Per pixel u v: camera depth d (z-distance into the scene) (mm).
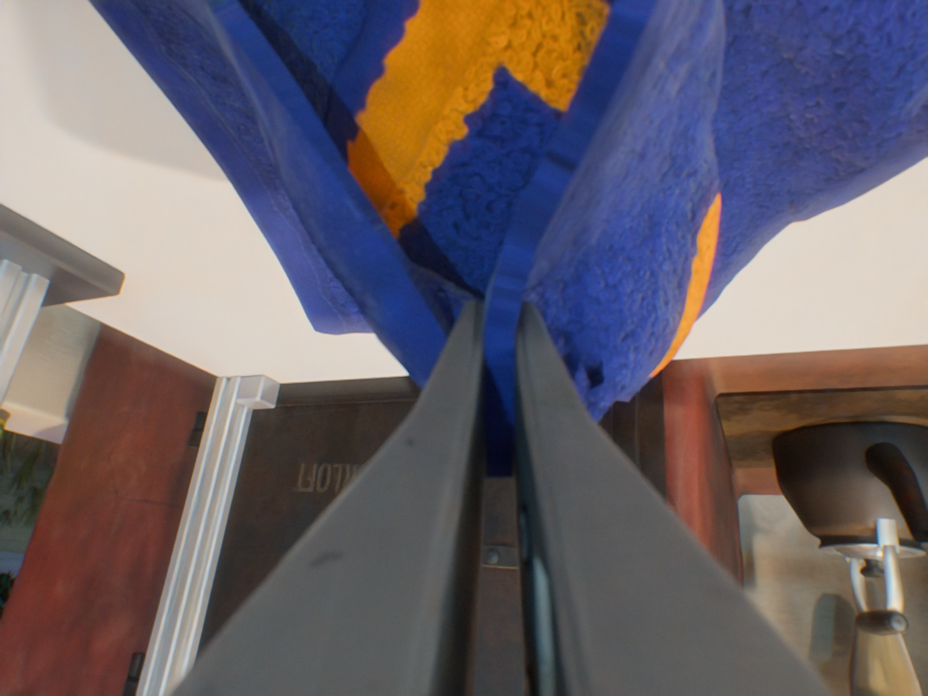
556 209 76
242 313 322
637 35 65
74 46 167
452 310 107
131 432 764
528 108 108
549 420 69
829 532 707
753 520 1095
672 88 89
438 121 110
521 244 77
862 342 283
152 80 170
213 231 249
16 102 190
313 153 93
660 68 81
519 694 453
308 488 598
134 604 662
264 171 201
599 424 505
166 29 151
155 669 360
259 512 611
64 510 765
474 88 107
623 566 52
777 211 145
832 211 199
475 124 109
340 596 51
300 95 95
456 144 111
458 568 61
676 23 75
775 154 129
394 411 591
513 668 461
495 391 86
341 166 94
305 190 96
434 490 60
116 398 802
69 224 255
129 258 278
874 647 855
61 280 277
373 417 599
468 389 75
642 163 96
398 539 55
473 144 110
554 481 61
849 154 118
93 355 854
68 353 884
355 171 123
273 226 215
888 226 203
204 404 732
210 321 337
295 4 114
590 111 69
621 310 105
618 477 61
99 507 737
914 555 703
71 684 657
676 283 113
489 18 104
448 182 114
